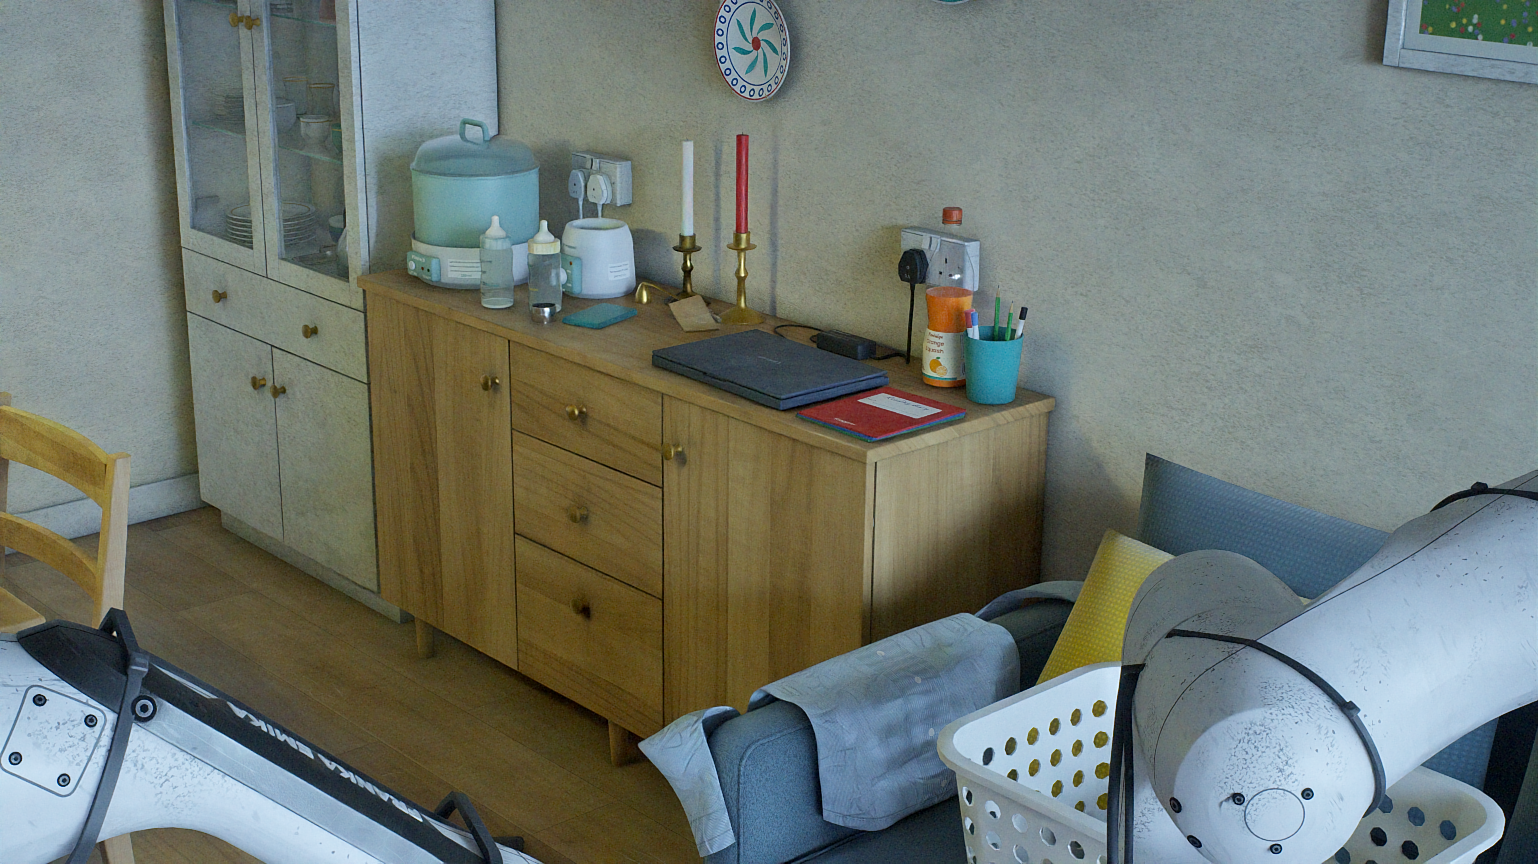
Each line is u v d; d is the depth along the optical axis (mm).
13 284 4665
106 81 4701
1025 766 2500
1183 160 3046
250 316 4559
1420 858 2323
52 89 4621
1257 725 1007
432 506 4010
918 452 3140
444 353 3871
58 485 4851
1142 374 3181
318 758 699
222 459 4798
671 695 3549
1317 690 1023
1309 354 2950
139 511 4994
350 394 4301
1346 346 2902
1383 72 2776
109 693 646
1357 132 2823
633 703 3638
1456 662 1047
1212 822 1016
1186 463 3152
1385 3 2754
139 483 4990
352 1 4015
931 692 2766
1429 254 2779
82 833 638
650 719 3609
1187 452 3147
